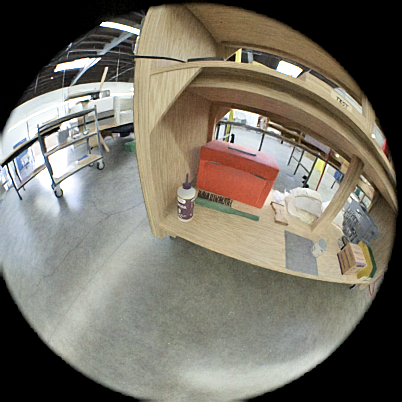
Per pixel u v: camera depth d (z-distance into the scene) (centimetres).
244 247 46.0
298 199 59.7
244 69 11.6
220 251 44.8
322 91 6.5
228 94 35.9
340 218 44.0
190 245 69.9
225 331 34.0
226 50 33.6
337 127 10.3
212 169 63.7
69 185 107.5
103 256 56.3
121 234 70.0
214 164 61.5
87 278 43.5
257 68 10.4
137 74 17.4
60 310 21.1
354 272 20.5
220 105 59.1
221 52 34.9
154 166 36.1
